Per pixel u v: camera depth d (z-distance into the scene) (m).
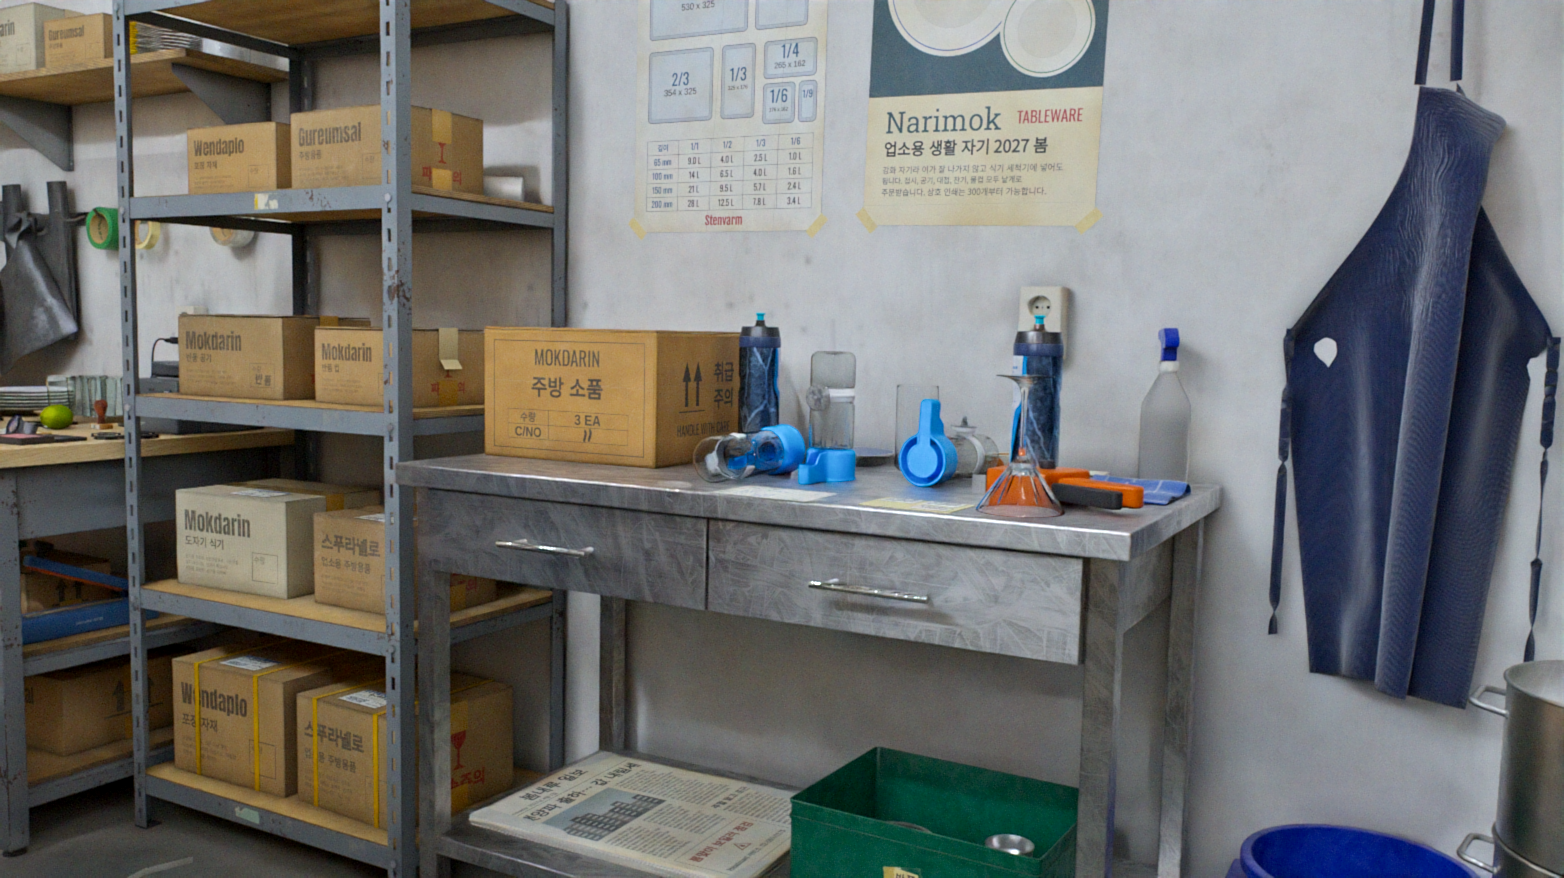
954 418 2.202
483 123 2.675
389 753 2.276
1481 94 1.779
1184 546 1.955
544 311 2.631
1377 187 1.852
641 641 2.570
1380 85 1.841
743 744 2.467
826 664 2.363
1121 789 2.105
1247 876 1.773
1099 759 1.538
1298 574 1.945
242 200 2.364
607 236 2.538
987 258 2.152
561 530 1.905
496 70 2.647
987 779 2.052
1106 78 2.032
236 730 2.576
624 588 1.855
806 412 2.345
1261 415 1.954
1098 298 2.064
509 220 2.425
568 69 2.556
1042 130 2.089
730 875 1.936
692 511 1.768
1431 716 1.868
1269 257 1.932
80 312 3.414
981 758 2.224
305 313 2.960
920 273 2.214
